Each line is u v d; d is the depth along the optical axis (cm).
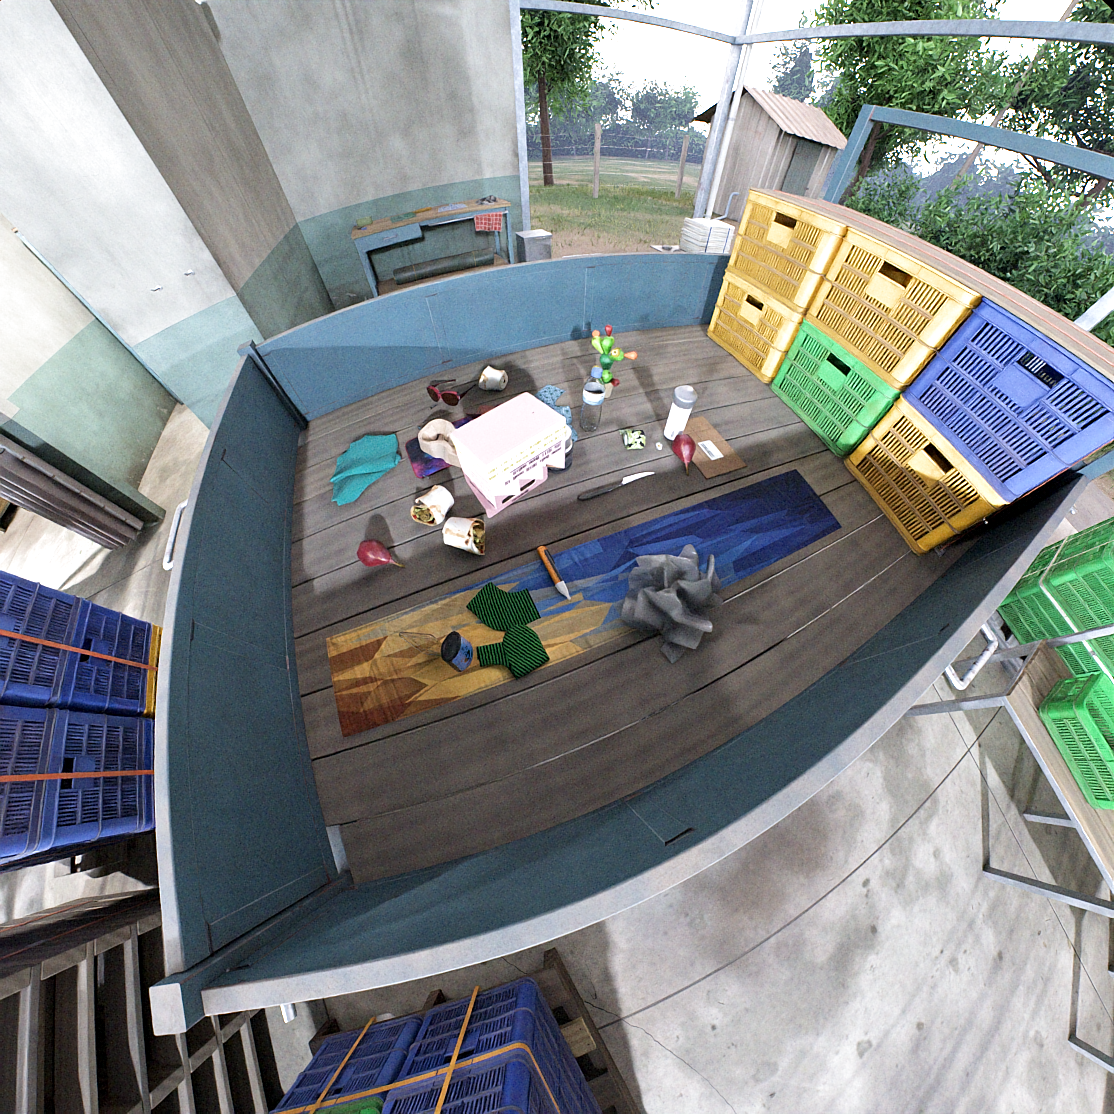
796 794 29.2
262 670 56.6
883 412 77.9
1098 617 91.0
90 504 132.5
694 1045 69.0
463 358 115.5
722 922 89.9
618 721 64.8
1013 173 1008.1
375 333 93.7
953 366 52.9
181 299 98.8
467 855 53.2
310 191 193.9
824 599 74.9
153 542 172.1
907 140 509.5
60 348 136.1
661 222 502.2
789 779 30.9
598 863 33.2
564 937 90.7
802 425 104.5
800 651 69.4
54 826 45.7
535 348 123.2
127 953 47.4
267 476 78.9
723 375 116.2
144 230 73.2
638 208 541.9
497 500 83.2
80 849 62.8
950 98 285.0
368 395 111.8
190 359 120.4
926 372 59.7
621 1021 75.0
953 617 41.5
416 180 220.9
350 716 64.8
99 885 81.7
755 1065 63.4
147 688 89.2
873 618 71.9
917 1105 47.8
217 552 53.3
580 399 107.3
